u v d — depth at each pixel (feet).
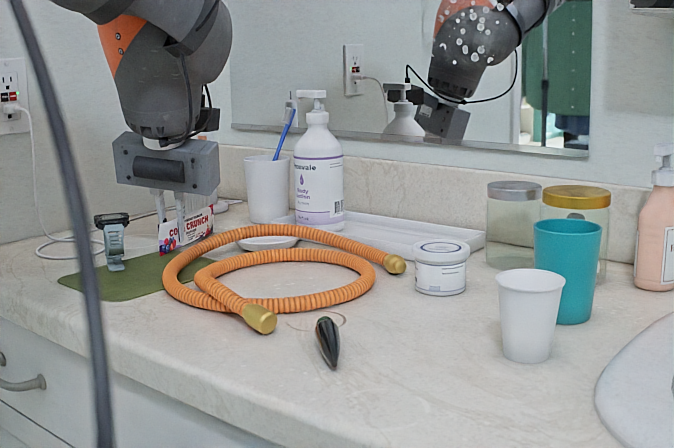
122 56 2.848
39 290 2.935
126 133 3.302
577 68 3.180
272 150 4.349
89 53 3.922
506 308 2.183
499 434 1.798
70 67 3.845
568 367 2.162
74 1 2.402
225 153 4.600
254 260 3.223
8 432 3.343
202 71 2.861
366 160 3.935
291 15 4.130
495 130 3.490
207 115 3.406
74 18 3.817
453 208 3.658
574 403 1.940
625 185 3.124
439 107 3.655
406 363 2.227
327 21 3.981
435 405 1.959
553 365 2.181
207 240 3.305
